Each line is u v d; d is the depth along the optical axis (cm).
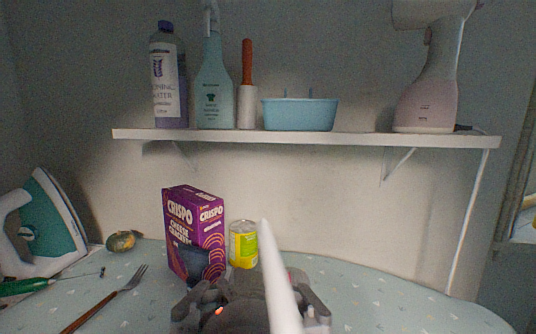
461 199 55.4
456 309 42.4
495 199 54.3
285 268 53.4
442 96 37.5
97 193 69.7
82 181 69.5
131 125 63.3
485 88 49.8
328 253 63.3
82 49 60.6
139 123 62.9
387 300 44.3
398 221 58.6
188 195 44.2
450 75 37.6
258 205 63.1
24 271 49.3
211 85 45.9
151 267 53.3
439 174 54.9
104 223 71.7
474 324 39.2
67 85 63.5
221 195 64.0
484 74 49.3
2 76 61.9
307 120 40.6
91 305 41.9
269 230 10.4
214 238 42.3
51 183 53.9
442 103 37.5
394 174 56.3
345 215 60.3
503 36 47.4
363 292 46.3
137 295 44.5
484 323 39.4
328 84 54.0
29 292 44.3
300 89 55.2
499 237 55.9
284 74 54.9
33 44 62.3
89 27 59.1
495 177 53.3
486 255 57.4
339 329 37.8
